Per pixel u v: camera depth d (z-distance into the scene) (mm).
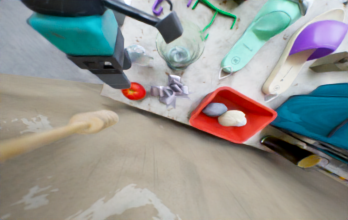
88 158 128
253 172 265
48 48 807
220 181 182
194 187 147
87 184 101
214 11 216
